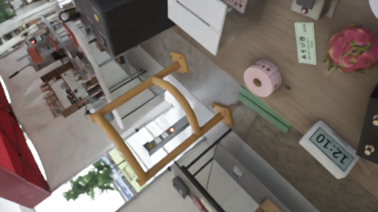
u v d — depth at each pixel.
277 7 0.453
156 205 2.649
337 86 0.445
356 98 0.424
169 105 3.405
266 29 0.506
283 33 0.478
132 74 3.461
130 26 0.575
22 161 2.839
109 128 1.778
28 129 3.122
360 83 0.402
